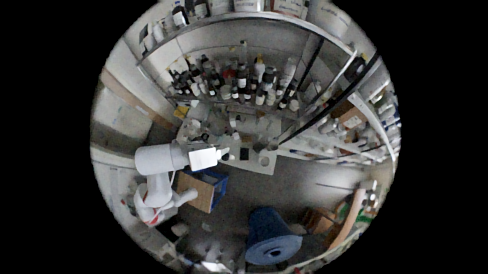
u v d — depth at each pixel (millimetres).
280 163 1480
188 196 539
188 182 707
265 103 399
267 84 360
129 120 955
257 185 1356
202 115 762
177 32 90
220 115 781
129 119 950
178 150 170
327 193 1123
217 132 762
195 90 402
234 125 765
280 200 1223
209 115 814
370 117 111
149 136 1734
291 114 379
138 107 665
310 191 1219
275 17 64
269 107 394
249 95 376
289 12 53
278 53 415
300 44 293
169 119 1416
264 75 328
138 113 1342
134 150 1286
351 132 483
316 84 409
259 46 380
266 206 1197
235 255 638
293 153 1390
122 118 716
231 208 1198
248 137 704
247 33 326
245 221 1086
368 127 325
